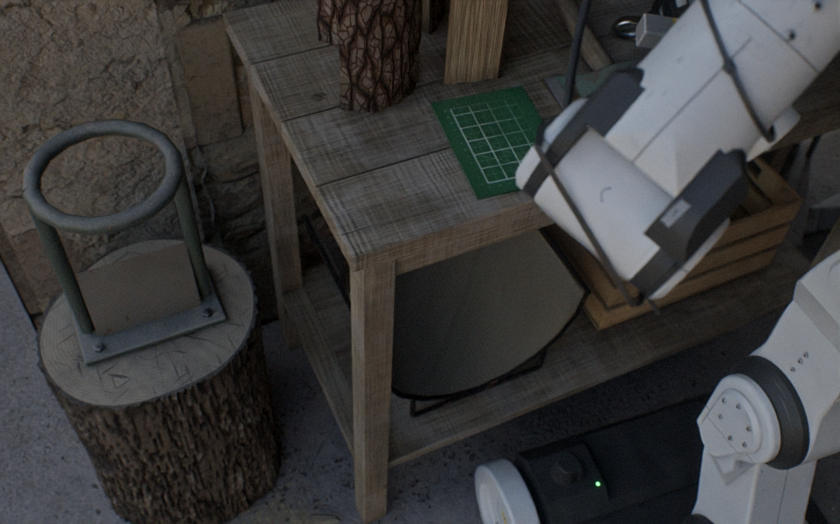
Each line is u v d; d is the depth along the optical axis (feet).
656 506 5.020
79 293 4.159
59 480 5.529
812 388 3.402
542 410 6.012
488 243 3.859
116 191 4.881
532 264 5.374
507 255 5.545
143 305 4.354
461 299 5.614
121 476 4.715
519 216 3.639
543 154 1.897
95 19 4.100
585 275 5.543
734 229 5.373
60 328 4.431
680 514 4.997
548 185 1.964
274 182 4.948
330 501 5.529
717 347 6.412
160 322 4.433
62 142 3.824
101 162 4.697
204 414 4.489
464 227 3.528
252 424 4.911
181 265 4.310
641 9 4.465
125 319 4.358
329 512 5.484
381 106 3.875
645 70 1.827
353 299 3.859
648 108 1.781
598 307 5.514
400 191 3.595
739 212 6.039
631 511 4.993
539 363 5.397
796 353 3.442
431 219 3.508
